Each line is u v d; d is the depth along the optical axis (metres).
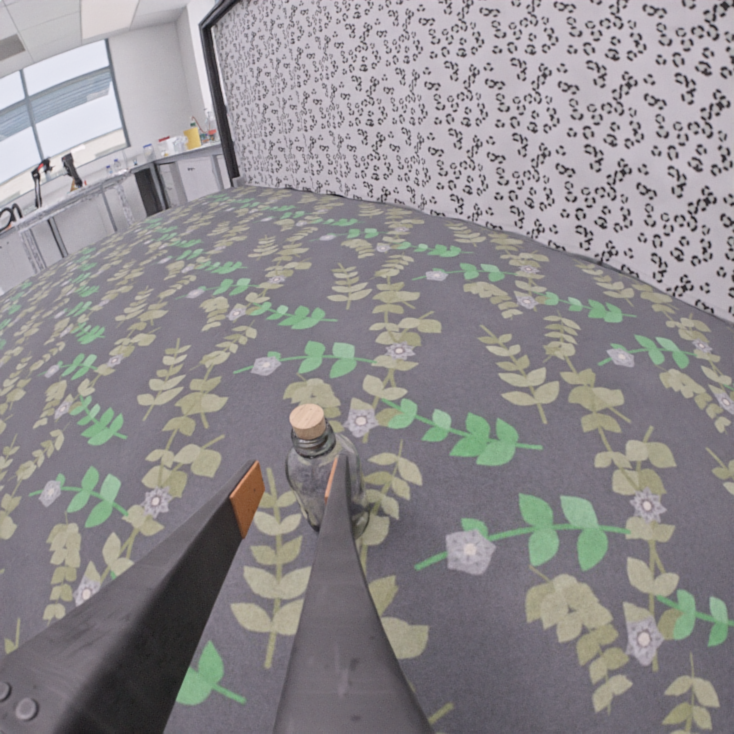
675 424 0.234
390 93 0.608
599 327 0.348
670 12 0.183
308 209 0.817
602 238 0.455
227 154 1.210
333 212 0.767
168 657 0.057
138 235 0.949
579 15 0.275
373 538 0.211
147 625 0.054
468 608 0.168
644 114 0.300
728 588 0.124
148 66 2.933
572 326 0.354
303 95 0.777
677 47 0.206
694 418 0.233
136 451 0.284
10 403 0.364
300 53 0.697
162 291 0.554
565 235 0.493
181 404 0.327
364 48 0.574
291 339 0.390
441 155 0.596
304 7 0.598
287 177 1.073
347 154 0.781
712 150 0.247
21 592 0.168
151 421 0.312
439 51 0.468
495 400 0.288
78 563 0.197
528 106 0.429
